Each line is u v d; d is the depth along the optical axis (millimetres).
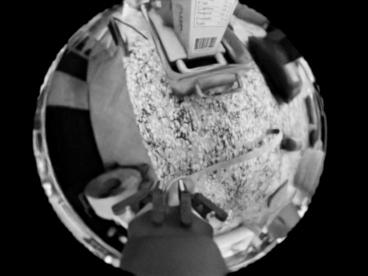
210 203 98
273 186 200
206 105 186
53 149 401
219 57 145
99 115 1133
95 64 1040
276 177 197
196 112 188
